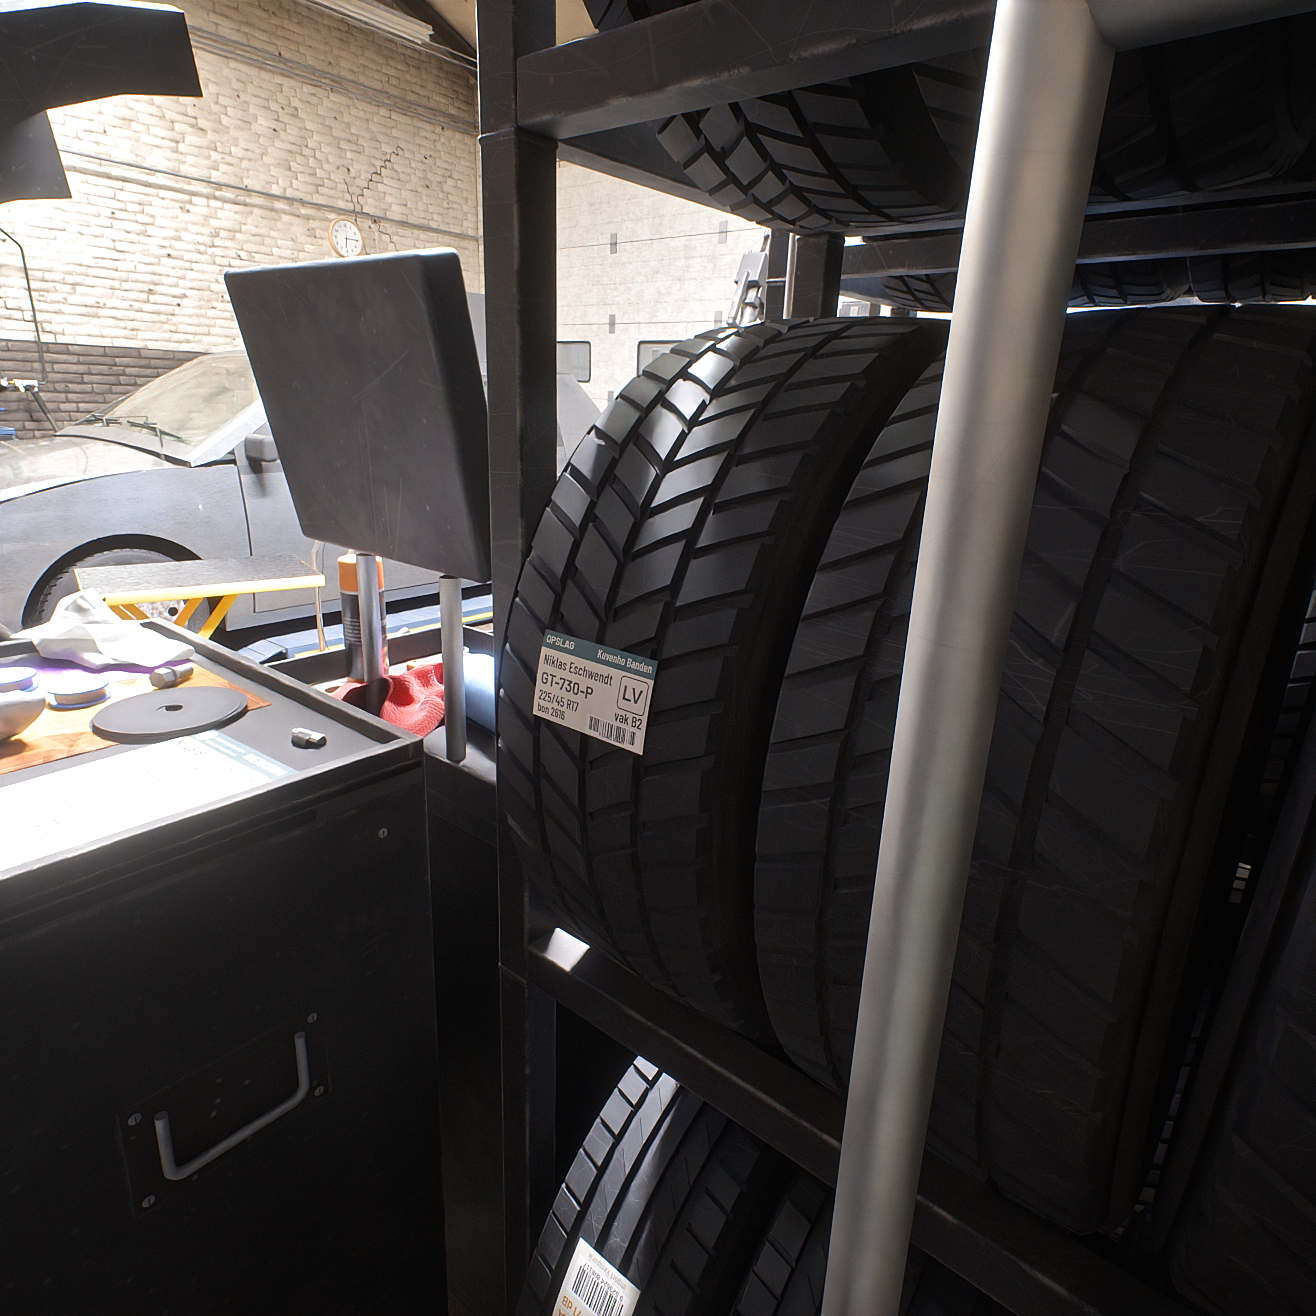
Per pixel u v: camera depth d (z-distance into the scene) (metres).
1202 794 0.356
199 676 0.950
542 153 0.598
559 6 6.478
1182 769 0.357
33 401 5.670
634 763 0.532
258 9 6.196
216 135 6.153
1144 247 0.977
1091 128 0.191
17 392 5.596
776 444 0.522
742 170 0.617
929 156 0.591
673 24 0.485
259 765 0.737
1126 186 0.552
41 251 5.538
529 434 0.644
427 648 1.477
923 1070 0.270
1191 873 0.362
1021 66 0.188
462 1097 1.139
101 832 0.623
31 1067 0.581
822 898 0.463
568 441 5.156
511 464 0.651
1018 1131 0.432
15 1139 0.584
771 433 0.529
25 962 0.563
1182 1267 0.434
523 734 0.596
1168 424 0.410
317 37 6.538
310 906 0.722
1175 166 0.530
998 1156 0.459
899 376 0.554
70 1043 0.597
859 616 0.445
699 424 0.567
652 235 6.656
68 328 5.728
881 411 0.539
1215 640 0.361
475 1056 1.095
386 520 0.997
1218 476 0.387
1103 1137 0.412
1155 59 0.443
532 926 0.777
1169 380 0.433
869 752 0.430
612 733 0.537
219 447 3.612
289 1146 0.763
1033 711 0.386
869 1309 0.299
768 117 0.555
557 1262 0.809
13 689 0.875
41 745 0.764
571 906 0.644
